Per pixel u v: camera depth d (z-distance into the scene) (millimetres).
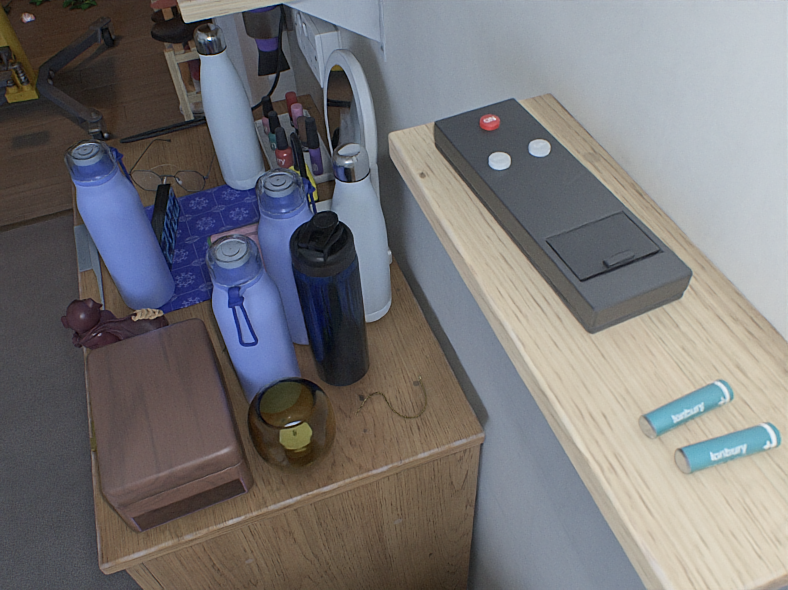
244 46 1880
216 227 1081
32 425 1875
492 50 545
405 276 1072
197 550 804
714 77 325
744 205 330
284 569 922
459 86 633
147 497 714
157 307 966
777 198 309
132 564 751
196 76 2427
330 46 1035
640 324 336
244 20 1373
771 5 283
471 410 843
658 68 361
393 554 1014
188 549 795
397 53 784
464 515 1002
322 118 1272
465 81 616
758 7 289
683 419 292
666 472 284
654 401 307
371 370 889
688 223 374
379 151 1001
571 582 732
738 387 309
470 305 793
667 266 333
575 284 328
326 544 912
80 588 1578
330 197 1120
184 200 1128
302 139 1176
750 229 331
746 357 320
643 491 279
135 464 708
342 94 878
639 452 291
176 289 996
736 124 320
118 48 3232
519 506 836
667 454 289
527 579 897
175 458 710
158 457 712
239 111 1028
